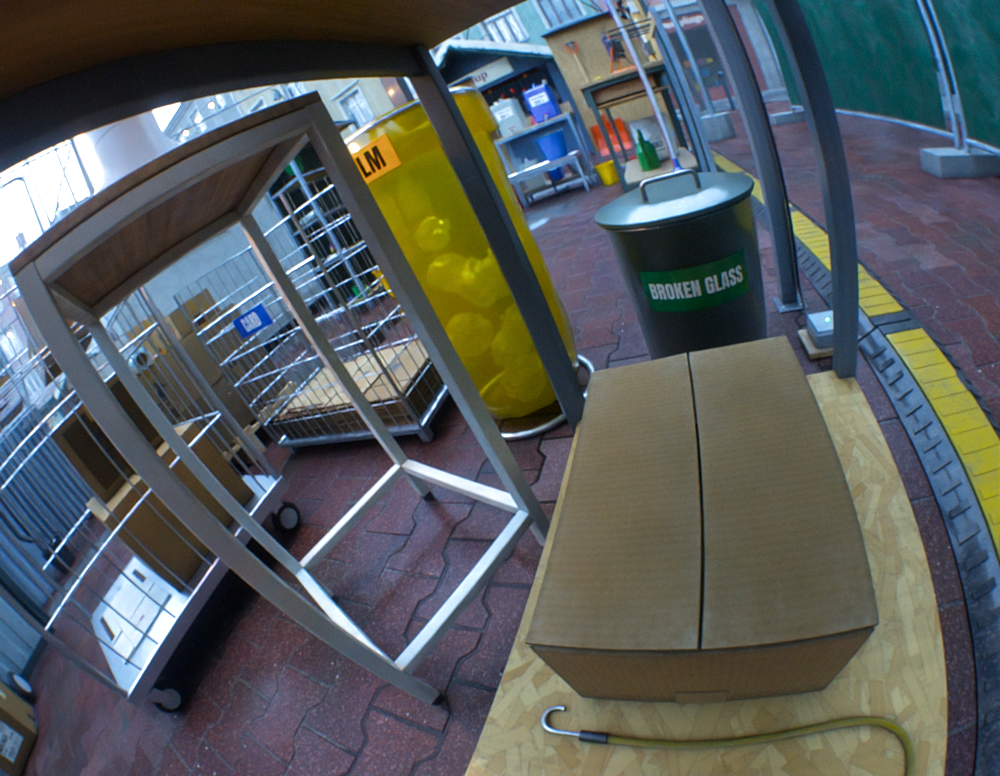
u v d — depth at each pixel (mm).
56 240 213
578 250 2190
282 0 193
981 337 501
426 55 446
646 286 784
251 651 784
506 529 662
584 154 3701
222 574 874
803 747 195
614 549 306
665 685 268
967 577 266
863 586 176
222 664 769
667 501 319
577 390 711
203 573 845
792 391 340
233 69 214
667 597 252
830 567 201
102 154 320
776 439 309
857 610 167
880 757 135
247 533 970
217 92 217
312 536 1088
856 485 371
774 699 251
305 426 1468
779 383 357
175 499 312
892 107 1479
